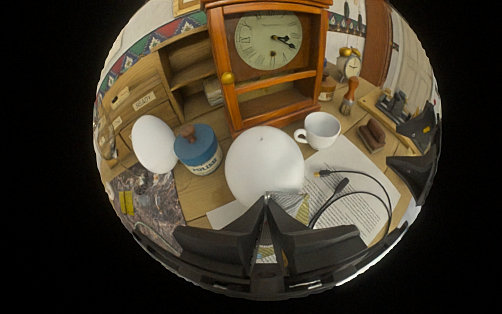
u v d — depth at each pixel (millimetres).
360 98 371
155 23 203
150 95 226
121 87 224
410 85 1111
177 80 278
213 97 347
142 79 276
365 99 340
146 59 250
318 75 242
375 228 121
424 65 563
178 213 163
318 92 272
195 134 217
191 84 396
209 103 367
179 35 190
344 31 613
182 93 395
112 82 185
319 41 196
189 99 395
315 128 270
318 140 215
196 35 308
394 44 1007
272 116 261
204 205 183
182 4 213
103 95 155
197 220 163
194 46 327
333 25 550
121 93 212
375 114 300
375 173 197
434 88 431
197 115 333
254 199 123
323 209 170
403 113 271
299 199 109
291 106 266
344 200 176
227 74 160
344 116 314
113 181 157
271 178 115
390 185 170
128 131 216
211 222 163
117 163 213
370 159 222
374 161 217
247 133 136
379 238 99
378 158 220
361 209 157
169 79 265
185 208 175
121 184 167
